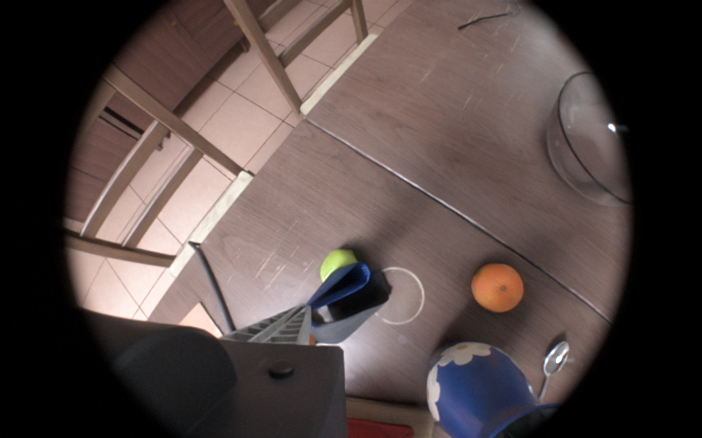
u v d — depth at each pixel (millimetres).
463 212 357
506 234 342
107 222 1358
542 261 326
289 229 385
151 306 1190
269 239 386
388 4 1463
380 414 295
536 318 310
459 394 190
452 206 361
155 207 614
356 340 335
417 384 312
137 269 1251
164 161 1393
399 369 320
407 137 396
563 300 310
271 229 389
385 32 455
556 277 319
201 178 1325
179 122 546
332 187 392
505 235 342
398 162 388
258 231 391
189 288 384
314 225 382
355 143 405
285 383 50
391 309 339
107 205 504
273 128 1336
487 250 340
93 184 1197
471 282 334
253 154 1314
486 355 217
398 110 409
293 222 387
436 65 422
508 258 334
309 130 422
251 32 544
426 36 441
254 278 374
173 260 743
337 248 369
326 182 396
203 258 388
